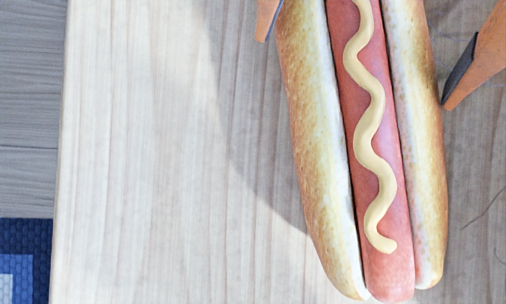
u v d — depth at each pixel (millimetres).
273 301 516
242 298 516
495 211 516
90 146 516
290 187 516
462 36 516
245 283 516
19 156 1256
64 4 1256
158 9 516
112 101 516
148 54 516
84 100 516
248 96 516
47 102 1256
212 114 516
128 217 516
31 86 1256
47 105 1256
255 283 516
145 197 516
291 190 516
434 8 516
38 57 1256
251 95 516
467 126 516
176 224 516
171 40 516
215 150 516
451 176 516
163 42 516
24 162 1256
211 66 516
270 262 516
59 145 518
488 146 516
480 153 516
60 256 516
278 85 516
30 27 1256
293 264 516
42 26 1256
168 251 516
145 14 516
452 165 516
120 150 516
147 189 516
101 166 516
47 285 1251
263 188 516
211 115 516
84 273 516
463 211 516
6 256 1251
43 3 1256
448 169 516
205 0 516
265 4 460
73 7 516
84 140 516
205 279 516
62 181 516
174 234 516
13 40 1256
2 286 1251
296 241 516
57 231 517
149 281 516
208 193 516
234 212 516
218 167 516
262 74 516
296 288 516
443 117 516
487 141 516
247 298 516
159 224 516
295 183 516
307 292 516
